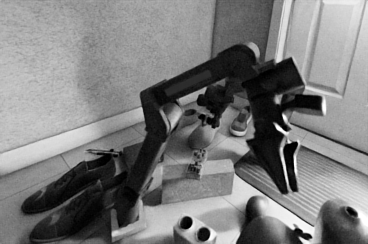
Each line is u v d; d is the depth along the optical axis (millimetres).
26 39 698
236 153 956
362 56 1019
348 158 1002
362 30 1007
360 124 1055
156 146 493
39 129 780
